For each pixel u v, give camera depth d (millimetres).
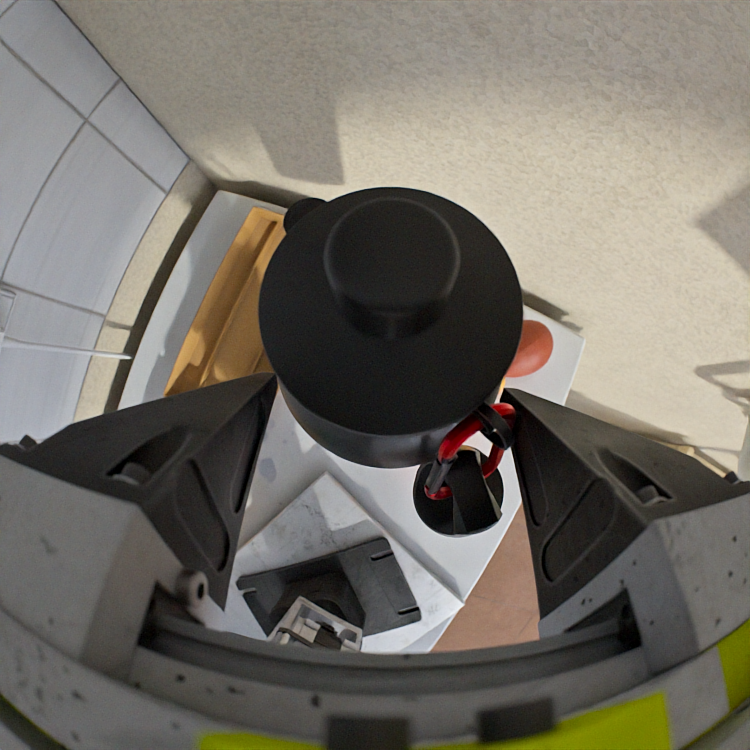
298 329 63
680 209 164
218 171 452
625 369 495
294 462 420
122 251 399
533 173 227
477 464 107
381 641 381
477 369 62
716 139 96
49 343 328
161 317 446
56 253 288
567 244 292
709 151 107
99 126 251
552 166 209
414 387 61
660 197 169
